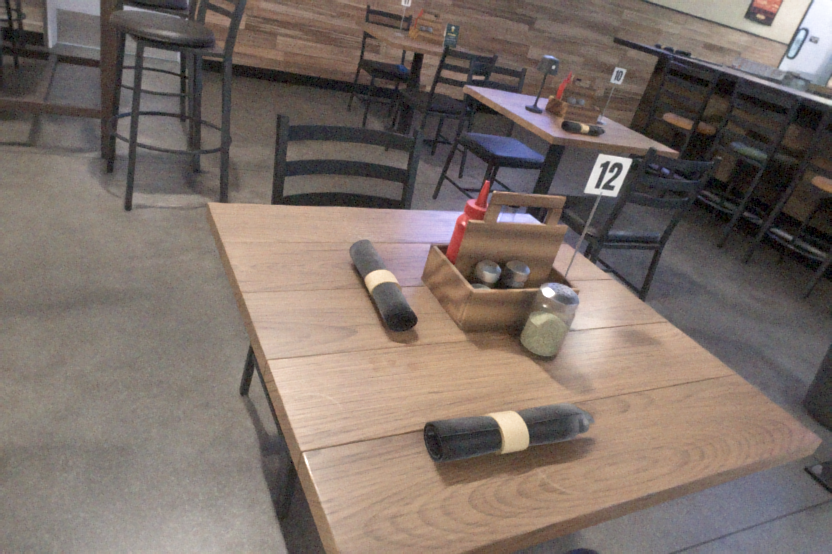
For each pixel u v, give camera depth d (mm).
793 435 853
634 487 676
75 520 1254
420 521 562
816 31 7744
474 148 3129
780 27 7312
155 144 3213
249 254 926
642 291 2601
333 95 5243
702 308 3075
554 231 952
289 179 3243
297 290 869
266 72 5091
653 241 2516
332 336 789
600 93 6698
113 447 1438
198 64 2727
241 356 1849
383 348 795
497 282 961
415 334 842
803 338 3054
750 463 772
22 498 1268
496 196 864
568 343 926
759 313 3206
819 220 3971
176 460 1449
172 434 1516
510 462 662
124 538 1245
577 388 823
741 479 1921
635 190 4902
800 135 4080
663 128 5092
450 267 906
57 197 2443
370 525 545
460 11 5512
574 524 625
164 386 1656
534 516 602
